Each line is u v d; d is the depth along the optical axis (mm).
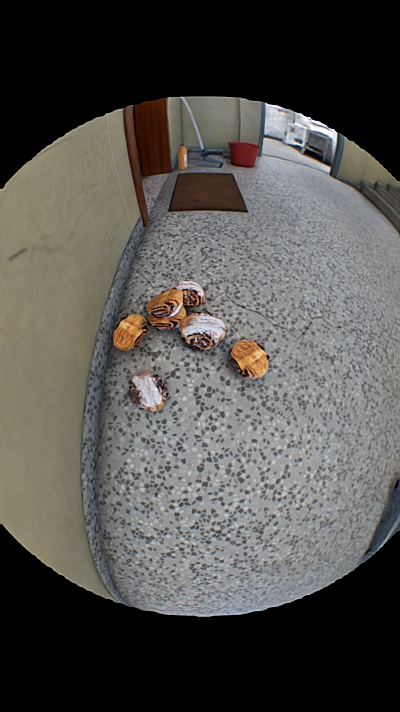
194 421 553
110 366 609
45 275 305
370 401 558
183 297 615
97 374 549
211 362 614
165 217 892
